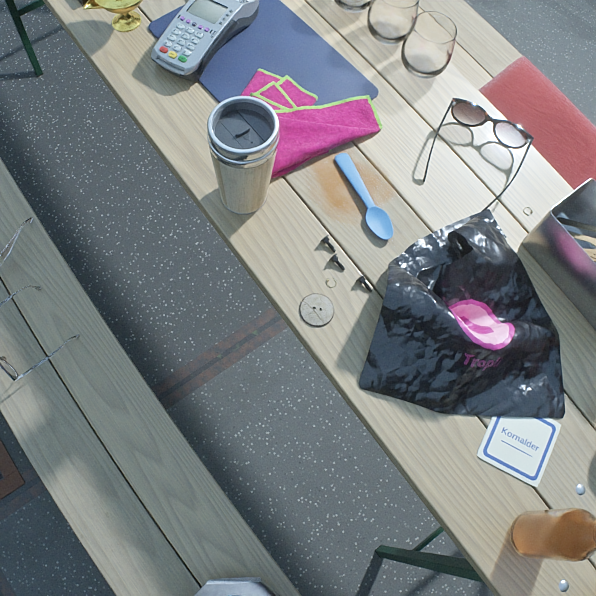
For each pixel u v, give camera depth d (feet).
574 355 2.673
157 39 3.178
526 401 2.568
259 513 4.725
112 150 5.830
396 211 2.878
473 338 2.410
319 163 2.947
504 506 2.416
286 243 2.782
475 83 4.456
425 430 2.514
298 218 2.832
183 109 3.017
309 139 2.913
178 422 4.944
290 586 3.148
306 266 2.748
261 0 3.310
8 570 4.421
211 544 3.204
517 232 2.882
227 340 5.219
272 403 5.050
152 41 3.172
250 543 3.219
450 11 4.725
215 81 3.077
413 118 3.083
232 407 5.017
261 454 4.894
